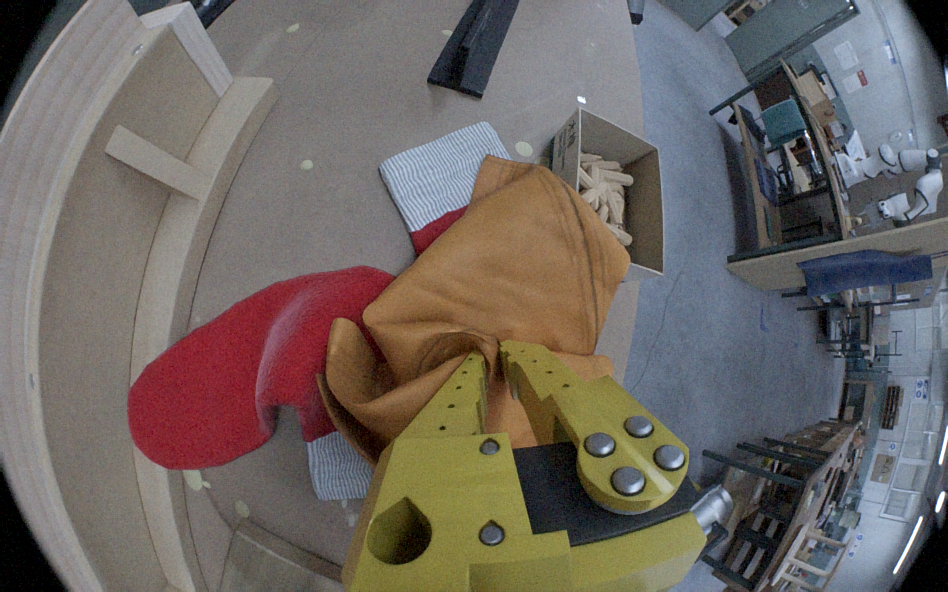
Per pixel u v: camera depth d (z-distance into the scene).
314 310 0.107
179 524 0.077
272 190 0.132
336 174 0.142
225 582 0.075
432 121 0.159
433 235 0.145
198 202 0.104
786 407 1.603
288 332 0.098
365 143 0.148
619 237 0.161
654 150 0.158
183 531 0.078
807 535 0.460
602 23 0.222
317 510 0.119
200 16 0.105
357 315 0.121
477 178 0.150
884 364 1.924
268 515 0.109
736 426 1.324
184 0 0.075
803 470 1.346
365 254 0.143
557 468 0.051
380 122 0.151
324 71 0.144
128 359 0.080
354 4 0.154
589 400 0.060
